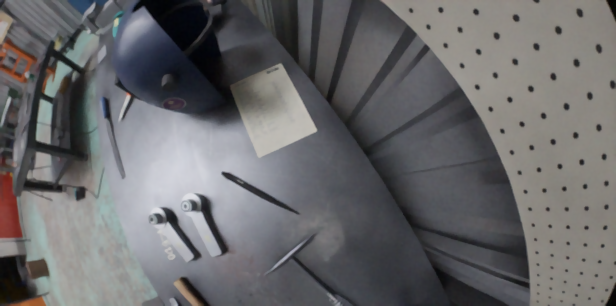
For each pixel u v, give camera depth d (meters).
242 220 0.404
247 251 0.391
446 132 0.301
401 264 0.382
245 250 0.391
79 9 1.274
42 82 0.706
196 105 0.381
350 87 0.547
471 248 0.303
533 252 0.101
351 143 0.434
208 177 0.420
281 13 0.535
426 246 0.492
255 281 0.378
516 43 0.069
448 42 0.131
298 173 0.422
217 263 0.384
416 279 0.372
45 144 0.747
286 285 0.376
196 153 0.430
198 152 0.431
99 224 1.213
